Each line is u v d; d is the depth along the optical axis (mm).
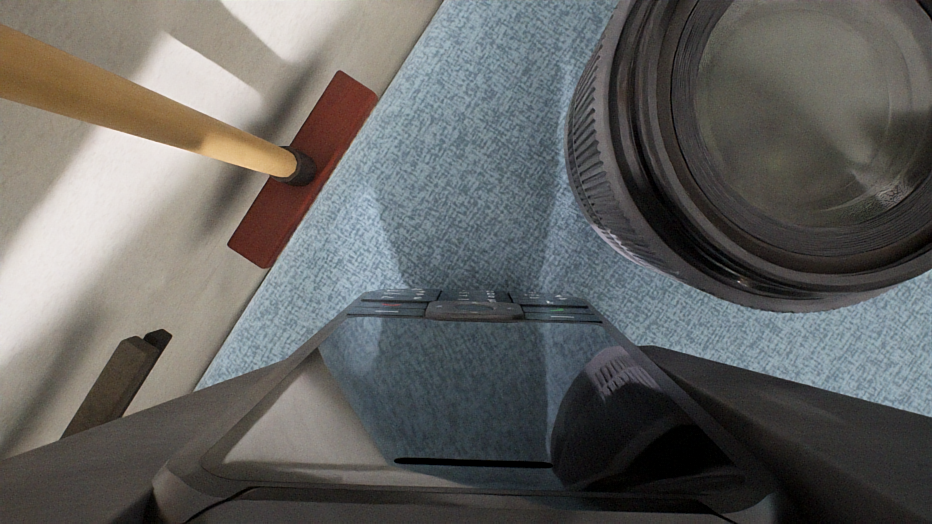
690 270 107
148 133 335
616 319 175
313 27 631
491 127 172
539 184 173
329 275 174
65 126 383
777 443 63
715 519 50
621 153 103
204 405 83
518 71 172
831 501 54
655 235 106
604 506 51
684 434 66
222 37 487
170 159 526
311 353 95
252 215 660
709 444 64
